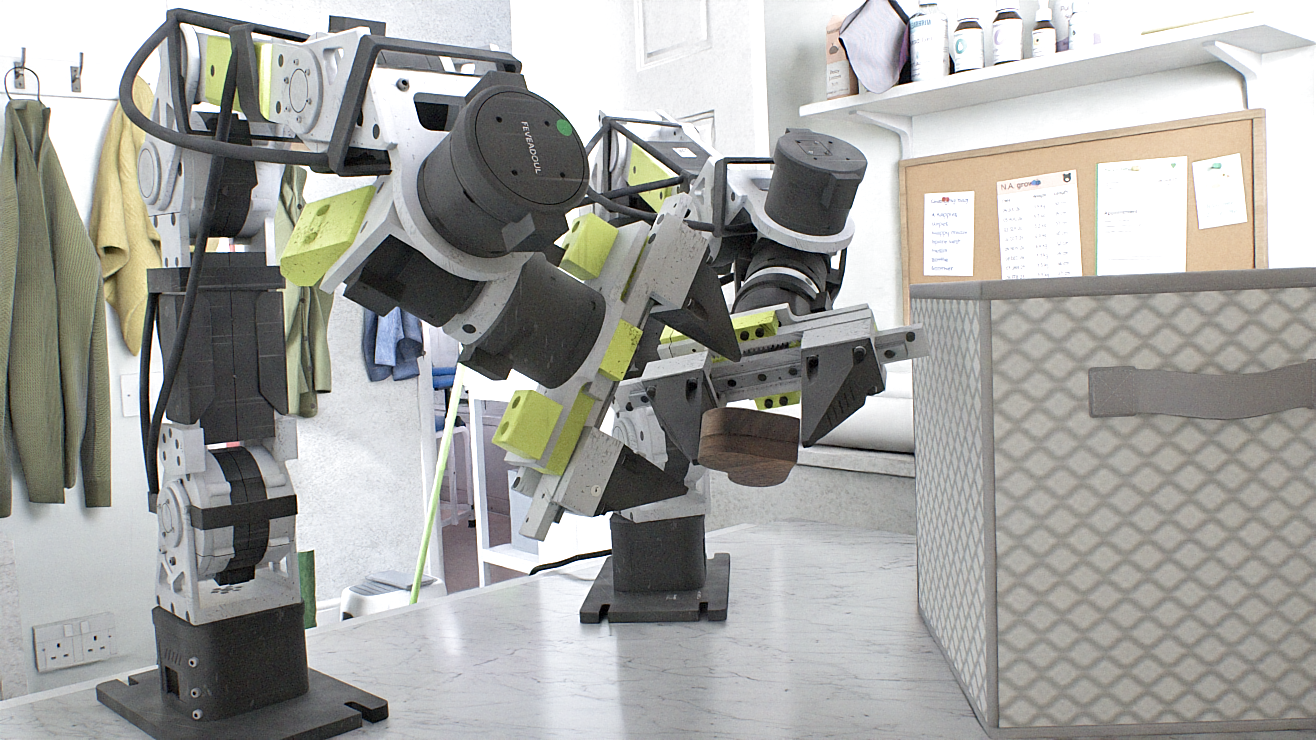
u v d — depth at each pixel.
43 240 1.950
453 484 5.279
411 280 0.514
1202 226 1.623
